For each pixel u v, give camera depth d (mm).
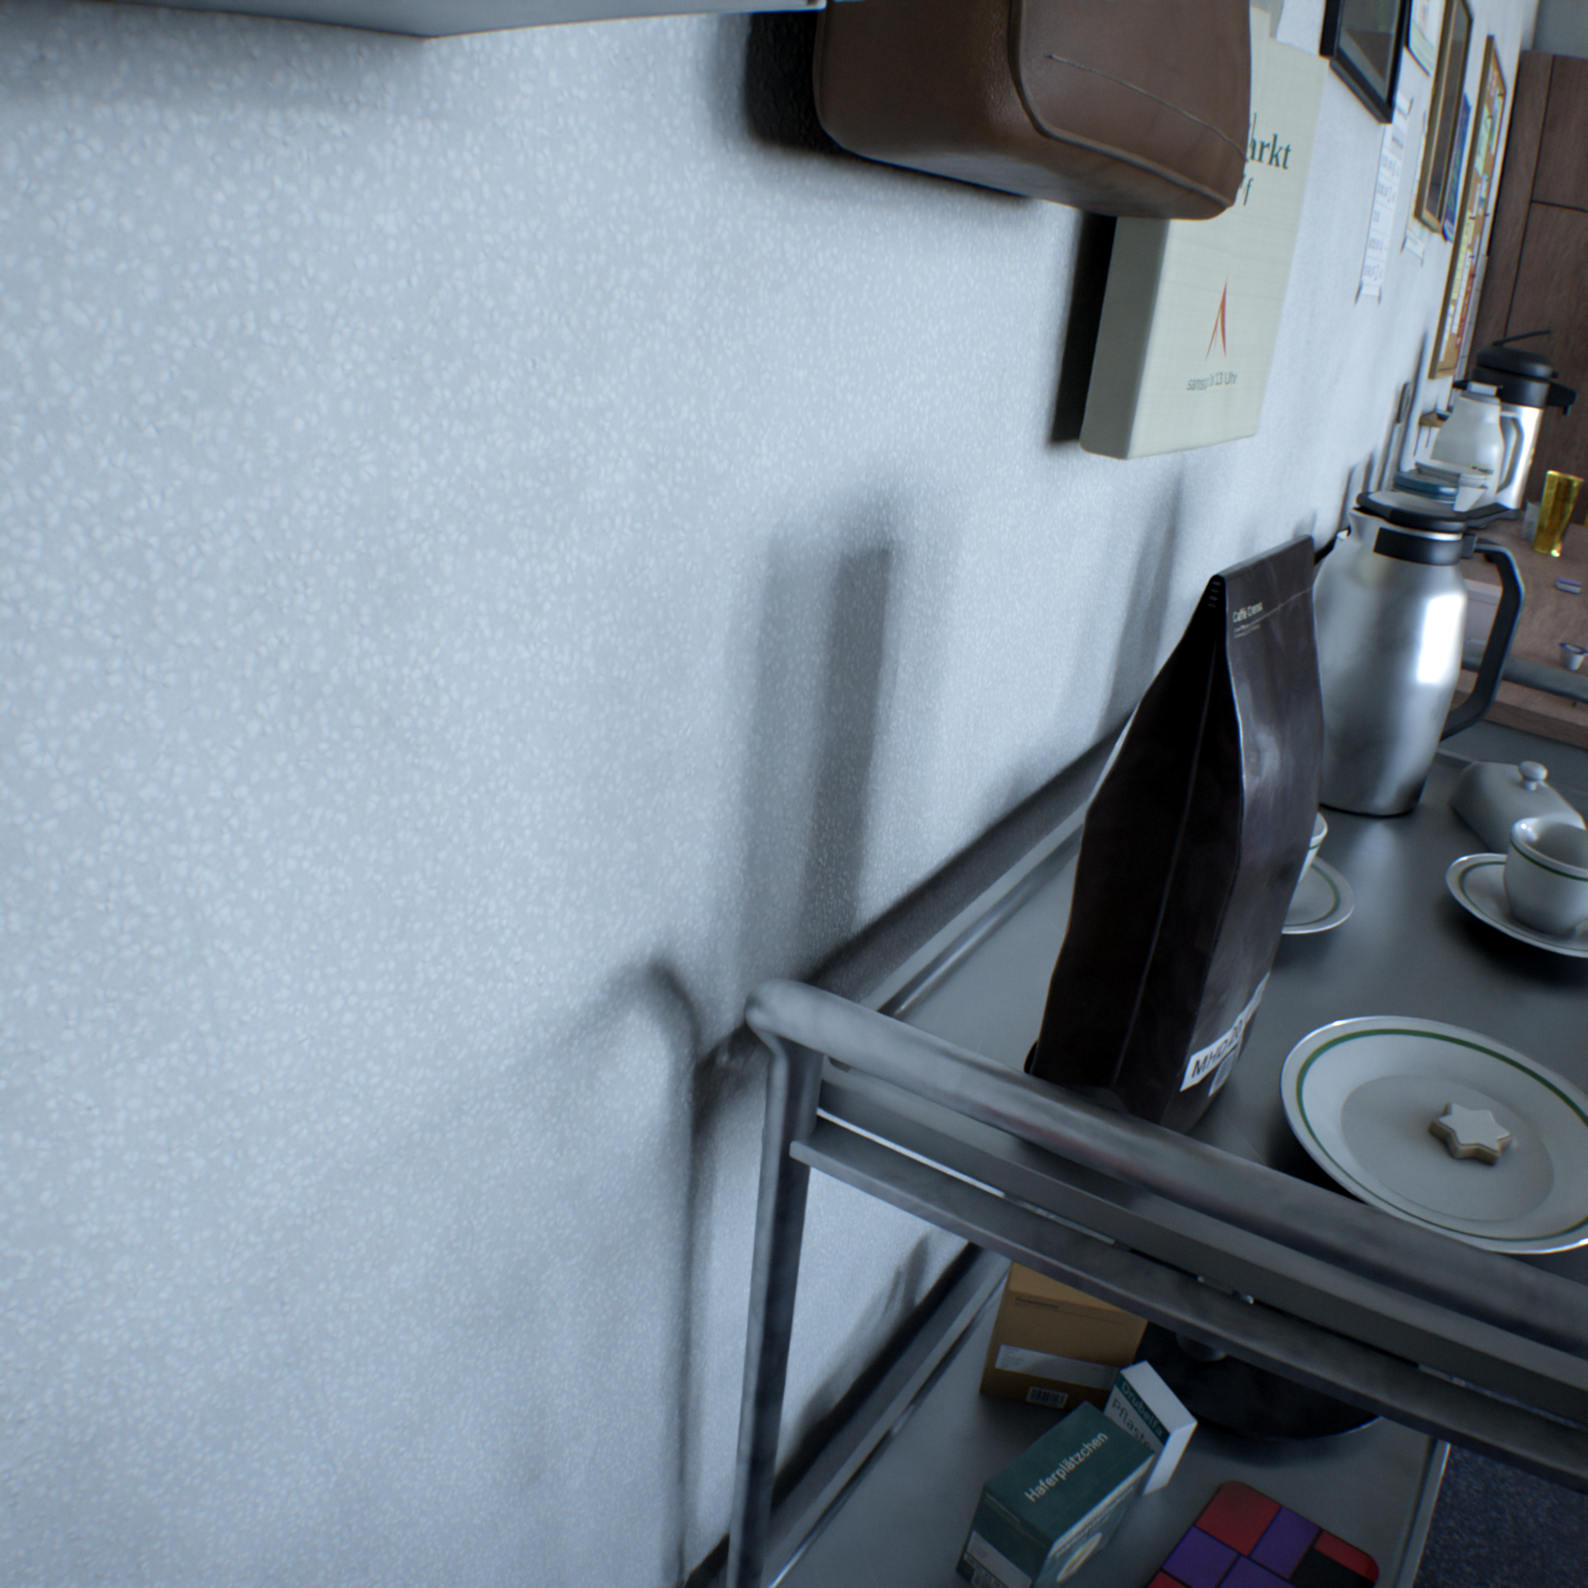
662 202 398
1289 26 947
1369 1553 891
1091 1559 892
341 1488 459
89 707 282
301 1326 414
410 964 413
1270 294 857
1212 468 1106
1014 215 618
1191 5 420
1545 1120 593
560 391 389
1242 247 808
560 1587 669
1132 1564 888
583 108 353
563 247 368
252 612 317
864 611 613
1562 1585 1115
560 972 490
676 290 419
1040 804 955
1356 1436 1007
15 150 219
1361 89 1189
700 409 453
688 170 402
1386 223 1589
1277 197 813
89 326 250
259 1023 361
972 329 618
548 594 416
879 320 539
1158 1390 949
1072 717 957
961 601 710
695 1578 873
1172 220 661
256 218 276
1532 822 816
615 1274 606
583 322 387
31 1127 297
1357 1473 969
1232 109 492
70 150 230
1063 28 361
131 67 233
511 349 365
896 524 613
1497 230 3147
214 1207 363
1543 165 3008
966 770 798
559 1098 516
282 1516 430
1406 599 885
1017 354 673
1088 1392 1017
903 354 567
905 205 526
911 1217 1021
